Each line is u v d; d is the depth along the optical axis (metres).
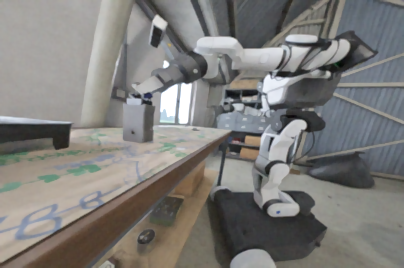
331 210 1.070
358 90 1.983
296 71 0.371
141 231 0.519
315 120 0.661
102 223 0.080
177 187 0.858
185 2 0.918
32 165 0.141
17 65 0.466
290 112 0.630
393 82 1.854
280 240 0.615
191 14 1.018
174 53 0.307
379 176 2.005
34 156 0.167
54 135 0.192
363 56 0.393
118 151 0.220
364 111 1.988
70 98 0.623
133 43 0.888
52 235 0.065
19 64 0.469
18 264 0.052
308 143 2.281
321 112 2.155
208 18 1.044
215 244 0.692
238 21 1.385
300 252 0.612
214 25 1.102
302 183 1.558
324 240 0.772
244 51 0.329
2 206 0.080
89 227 0.073
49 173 0.126
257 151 2.236
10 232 0.064
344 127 2.099
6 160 0.148
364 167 1.622
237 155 2.466
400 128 1.899
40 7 0.490
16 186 0.101
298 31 2.223
